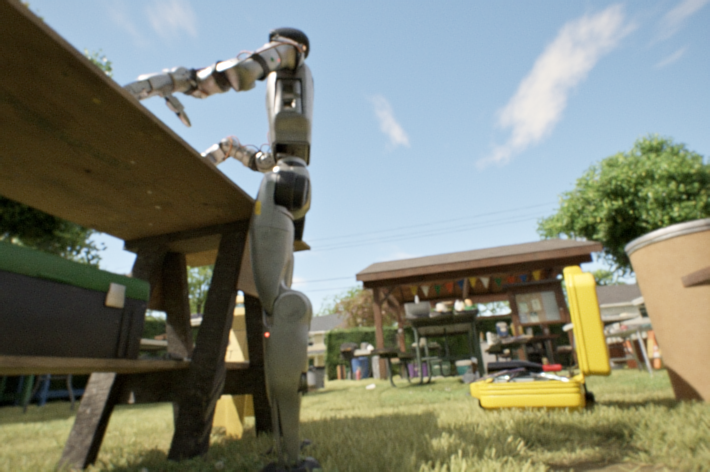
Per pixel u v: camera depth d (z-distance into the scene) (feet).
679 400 4.411
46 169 3.020
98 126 2.566
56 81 2.175
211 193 3.561
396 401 7.378
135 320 2.953
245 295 4.435
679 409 3.872
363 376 38.494
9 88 2.204
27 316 2.202
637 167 36.851
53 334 2.335
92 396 3.497
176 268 4.689
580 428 3.442
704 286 4.158
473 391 4.724
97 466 3.350
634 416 3.629
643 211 35.024
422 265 26.754
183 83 3.060
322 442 3.224
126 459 2.977
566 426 3.602
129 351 2.841
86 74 2.140
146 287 3.108
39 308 2.271
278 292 2.706
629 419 3.533
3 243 2.136
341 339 42.331
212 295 3.759
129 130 2.624
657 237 4.582
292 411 2.433
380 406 7.314
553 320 24.234
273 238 2.760
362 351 30.570
